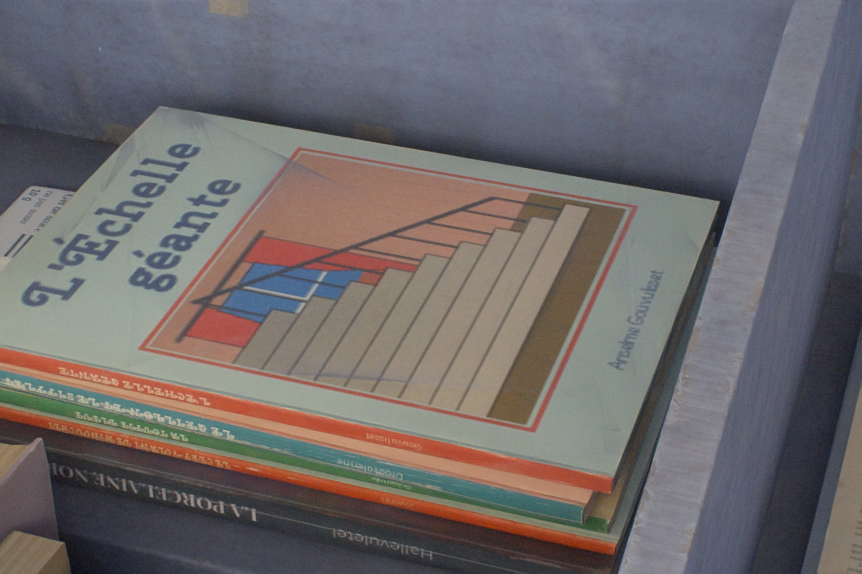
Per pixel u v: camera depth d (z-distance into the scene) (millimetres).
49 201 937
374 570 722
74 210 847
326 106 948
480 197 859
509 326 772
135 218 842
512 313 780
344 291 793
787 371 702
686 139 890
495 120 919
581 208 851
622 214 847
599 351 757
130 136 906
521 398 730
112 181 869
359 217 844
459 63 908
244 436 730
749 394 550
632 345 760
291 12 923
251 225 837
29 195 942
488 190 864
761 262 531
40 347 758
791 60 592
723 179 895
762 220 543
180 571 731
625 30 868
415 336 765
